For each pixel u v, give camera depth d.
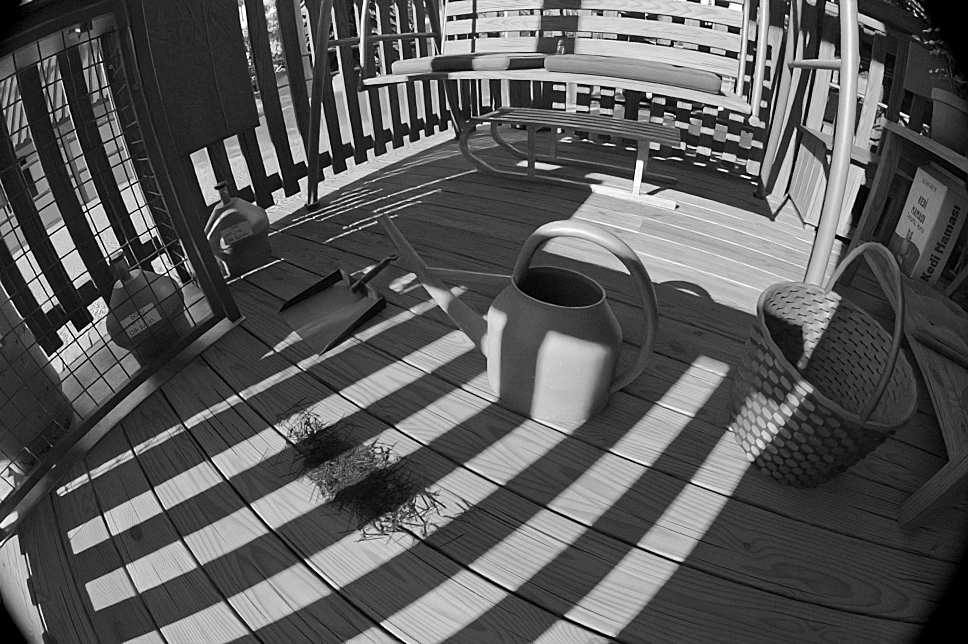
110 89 0.589
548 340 0.494
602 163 1.608
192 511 0.453
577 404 0.546
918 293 0.485
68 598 0.277
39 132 0.479
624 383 0.537
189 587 0.358
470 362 0.693
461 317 0.623
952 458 0.237
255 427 0.587
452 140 2.027
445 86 1.761
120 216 0.783
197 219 0.660
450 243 1.047
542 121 1.274
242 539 0.429
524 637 0.340
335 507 0.479
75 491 0.434
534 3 1.090
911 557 0.257
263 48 0.977
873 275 0.860
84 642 0.234
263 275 0.987
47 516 0.375
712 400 0.580
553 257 0.964
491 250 1.005
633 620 0.339
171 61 0.731
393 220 1.195
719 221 1.131
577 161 1.557
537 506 0.474
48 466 0.424
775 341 0.554
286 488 0.500
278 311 0.848
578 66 0.799
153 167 0.535
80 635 0.239
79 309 0.729
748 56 1.128
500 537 0.443
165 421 0.588
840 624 0.244
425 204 1.282
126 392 0.593
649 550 0.410
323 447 0.556
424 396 0.636
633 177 1.458
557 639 0.334
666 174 1.506
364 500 0.487
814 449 0.354
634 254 0.430
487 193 1.332
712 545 0.392
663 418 0.565
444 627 0.354
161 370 0.693
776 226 1.116
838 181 0.504
